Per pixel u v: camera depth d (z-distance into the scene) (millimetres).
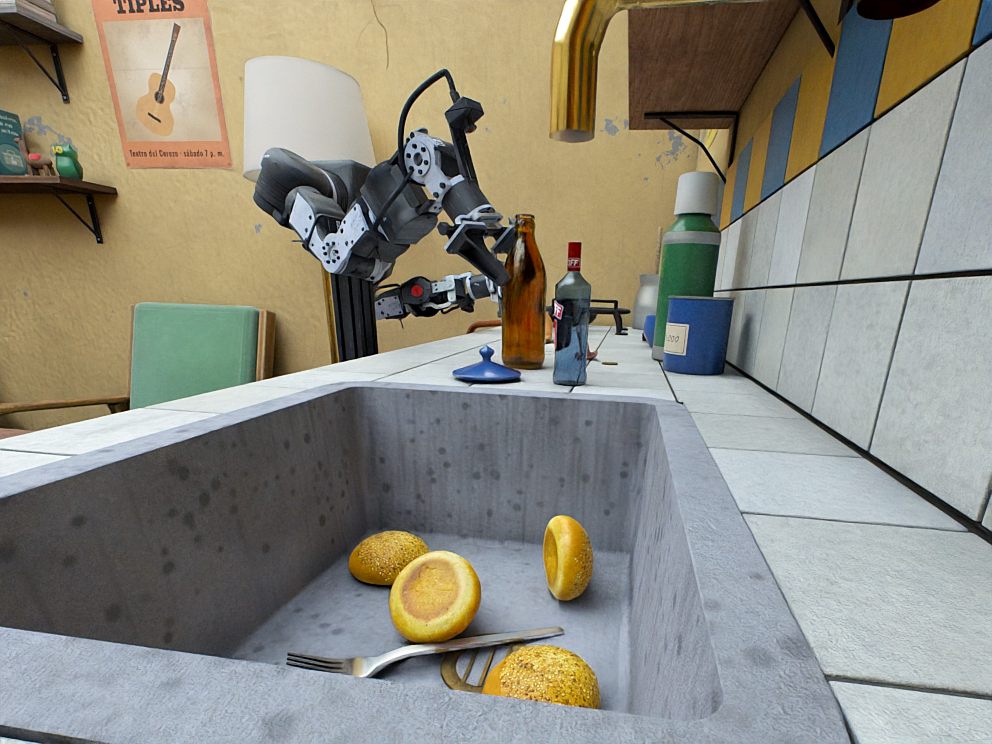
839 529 234
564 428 512
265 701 123
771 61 733
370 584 472
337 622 417
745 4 604
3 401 2298
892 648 154
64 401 1734
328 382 553
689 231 746
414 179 671
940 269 279
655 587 296
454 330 1891
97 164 1887
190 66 1731
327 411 487
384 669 367
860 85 402
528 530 547
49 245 2020
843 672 143
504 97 1625
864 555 210
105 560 281
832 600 177
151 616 309
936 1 224
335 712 121
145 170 1868
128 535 294
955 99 279
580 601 456
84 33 1748
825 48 489
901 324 317
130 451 301
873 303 352
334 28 1633
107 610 283
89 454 294
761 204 692
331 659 352
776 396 567
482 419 522
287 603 432
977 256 250
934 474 270
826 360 426
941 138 288
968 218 259
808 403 460
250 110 1405
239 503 378
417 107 1671
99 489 277
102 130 1845
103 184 1908
